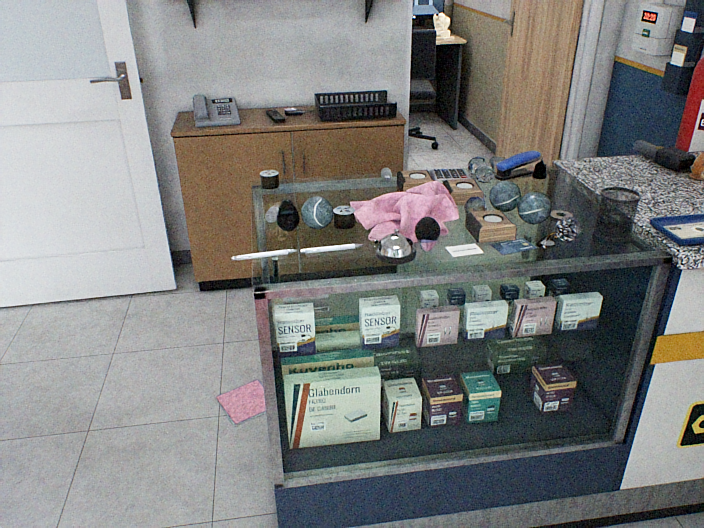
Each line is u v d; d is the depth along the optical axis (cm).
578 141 321.4
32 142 251.9
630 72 289.4
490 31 458.8
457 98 516.0
